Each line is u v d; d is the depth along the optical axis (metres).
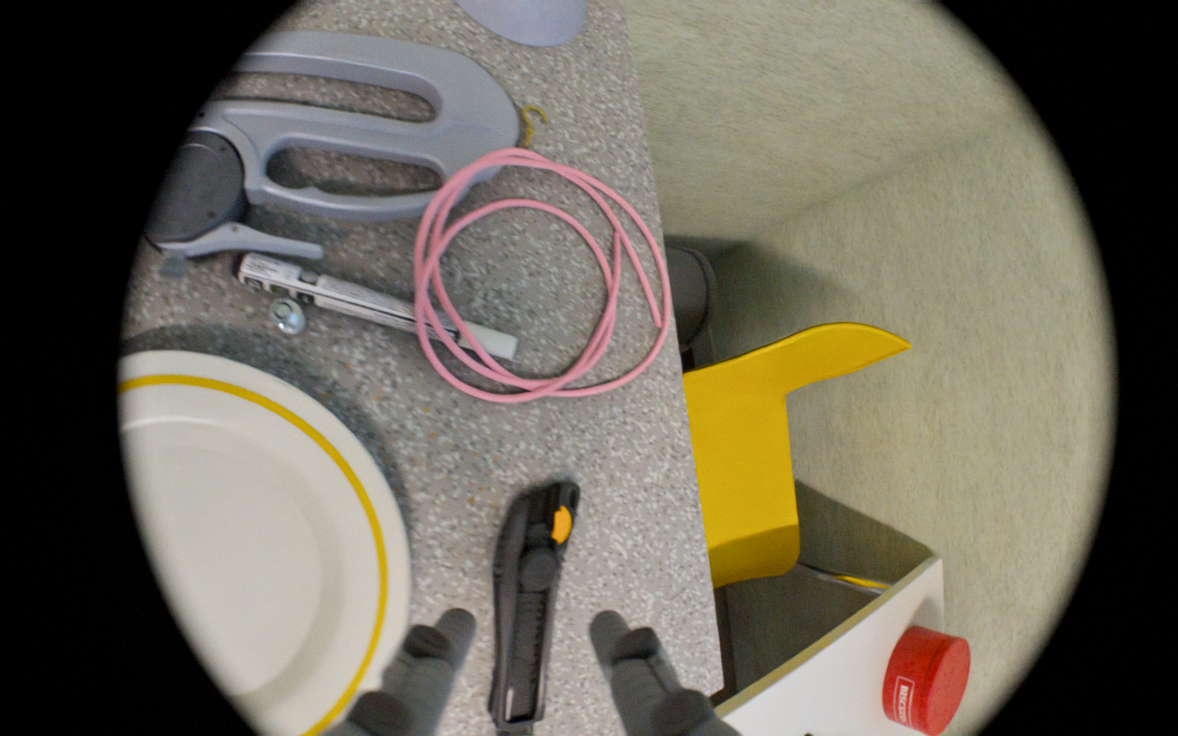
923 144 0.751
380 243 0.219
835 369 0.835
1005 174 0.682
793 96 0.589
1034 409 0.694
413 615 0.210
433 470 0.223
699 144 0.701
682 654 0.288
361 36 0.206
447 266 0.235
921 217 0.833
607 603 0.264
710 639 0.301
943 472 0.851
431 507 0.220
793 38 0.471
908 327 0.888
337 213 0.196
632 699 0.105
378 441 0.211
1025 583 0.710
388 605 0.189
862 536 1.028
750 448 0.961
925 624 0.793
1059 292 0.636
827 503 1.110
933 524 0.875
